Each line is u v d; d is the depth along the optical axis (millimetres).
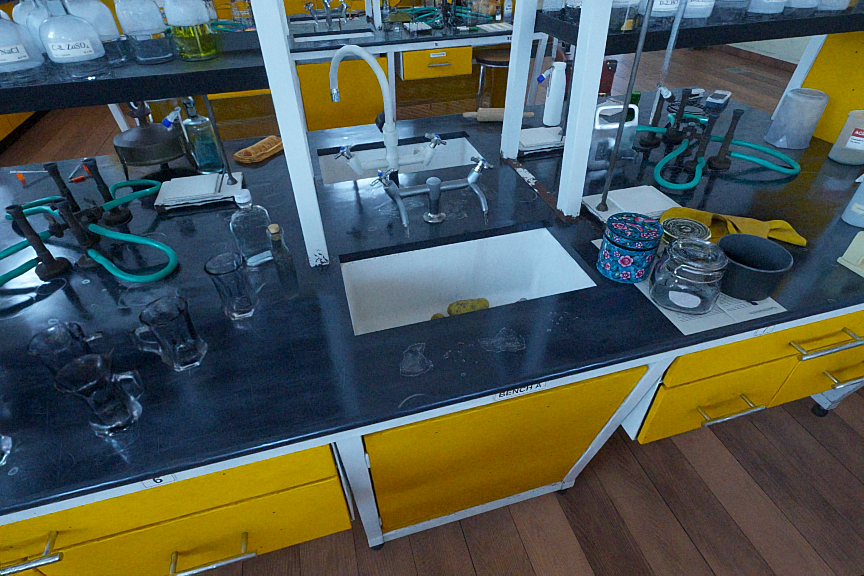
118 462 611
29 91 678
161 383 714
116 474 598
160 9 4243
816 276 885
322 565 1246
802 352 878
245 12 4484
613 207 1058
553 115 1505
